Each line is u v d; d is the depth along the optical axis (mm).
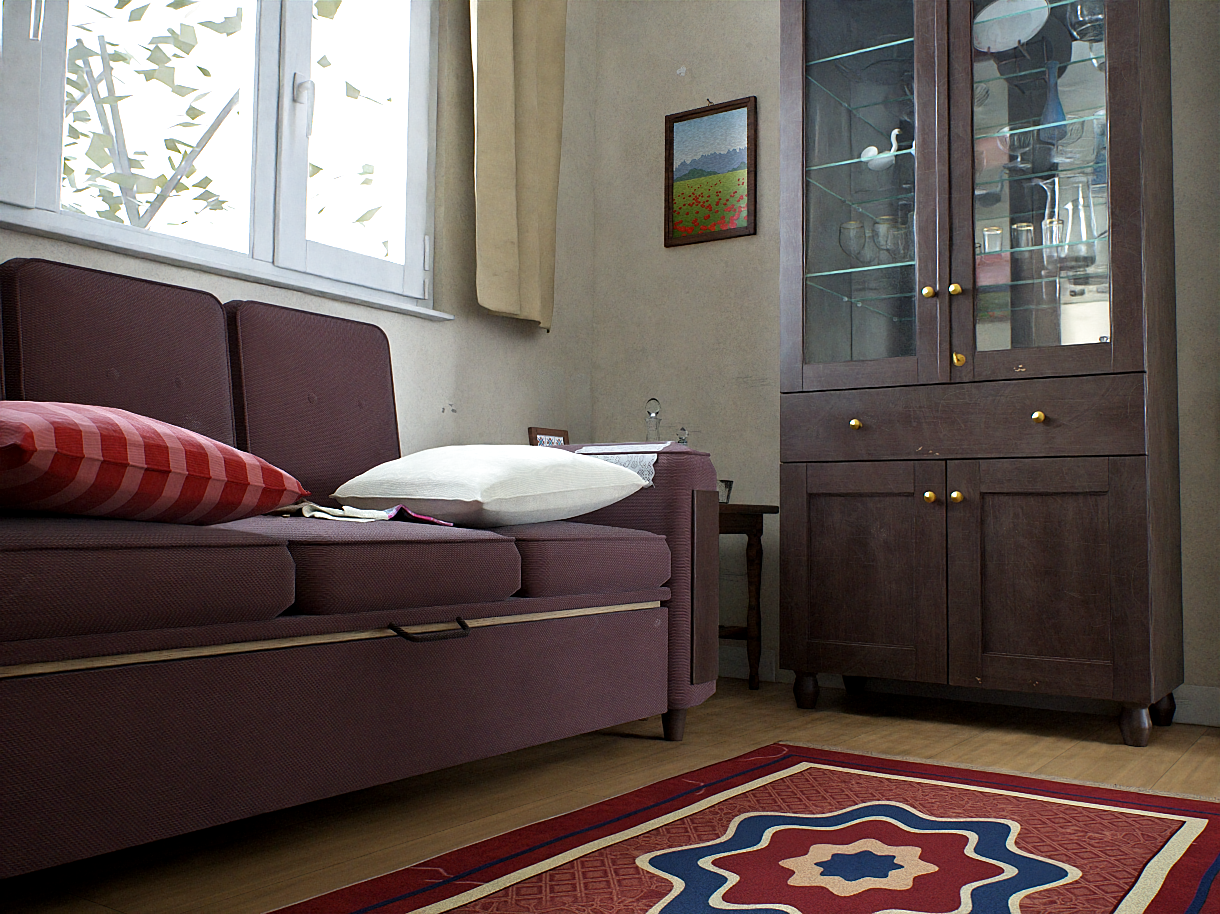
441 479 1928
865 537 2571
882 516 2551
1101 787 1881
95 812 1231
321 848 1507
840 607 2595
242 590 1365
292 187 2598
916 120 2552
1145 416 2245
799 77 2727
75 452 1227
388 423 2590
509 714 1802
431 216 3002
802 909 1275
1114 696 2247
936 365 2492
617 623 2056
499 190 2958
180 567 1297
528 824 1615
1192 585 2539
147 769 1283
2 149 2058
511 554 1782
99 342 2016
